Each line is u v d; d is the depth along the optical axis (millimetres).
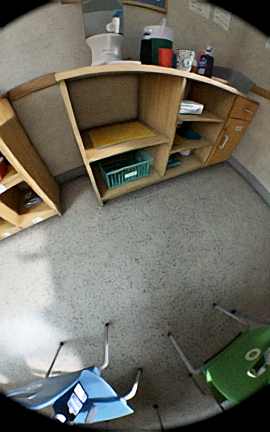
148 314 498
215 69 416
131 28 249
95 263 648
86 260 656
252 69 363
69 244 706
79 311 503
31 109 444
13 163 375
